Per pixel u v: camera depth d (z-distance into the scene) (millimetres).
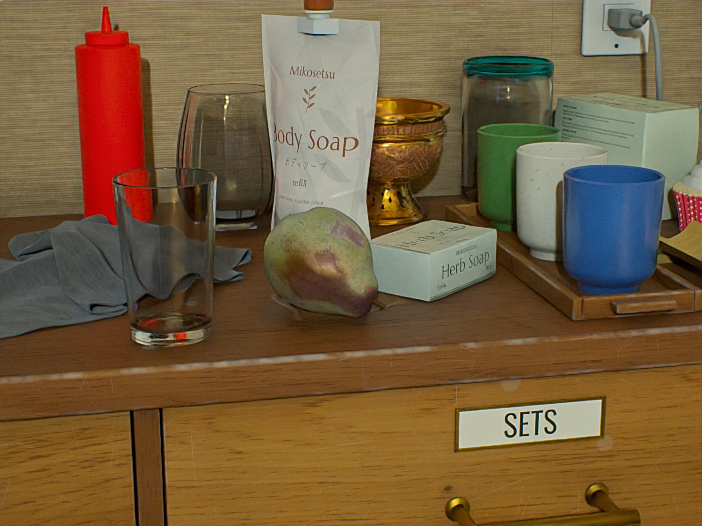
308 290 862
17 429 793
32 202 1195
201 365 797
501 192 1079
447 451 861
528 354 843
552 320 878
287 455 837
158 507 827
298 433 835
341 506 855
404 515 867
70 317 883
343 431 841
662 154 1136
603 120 1160
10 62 1158
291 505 847
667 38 1289
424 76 1245
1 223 1156
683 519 916
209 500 833
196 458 824
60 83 1173
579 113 1185
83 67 1090
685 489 910
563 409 872
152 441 814
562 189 976
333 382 818
